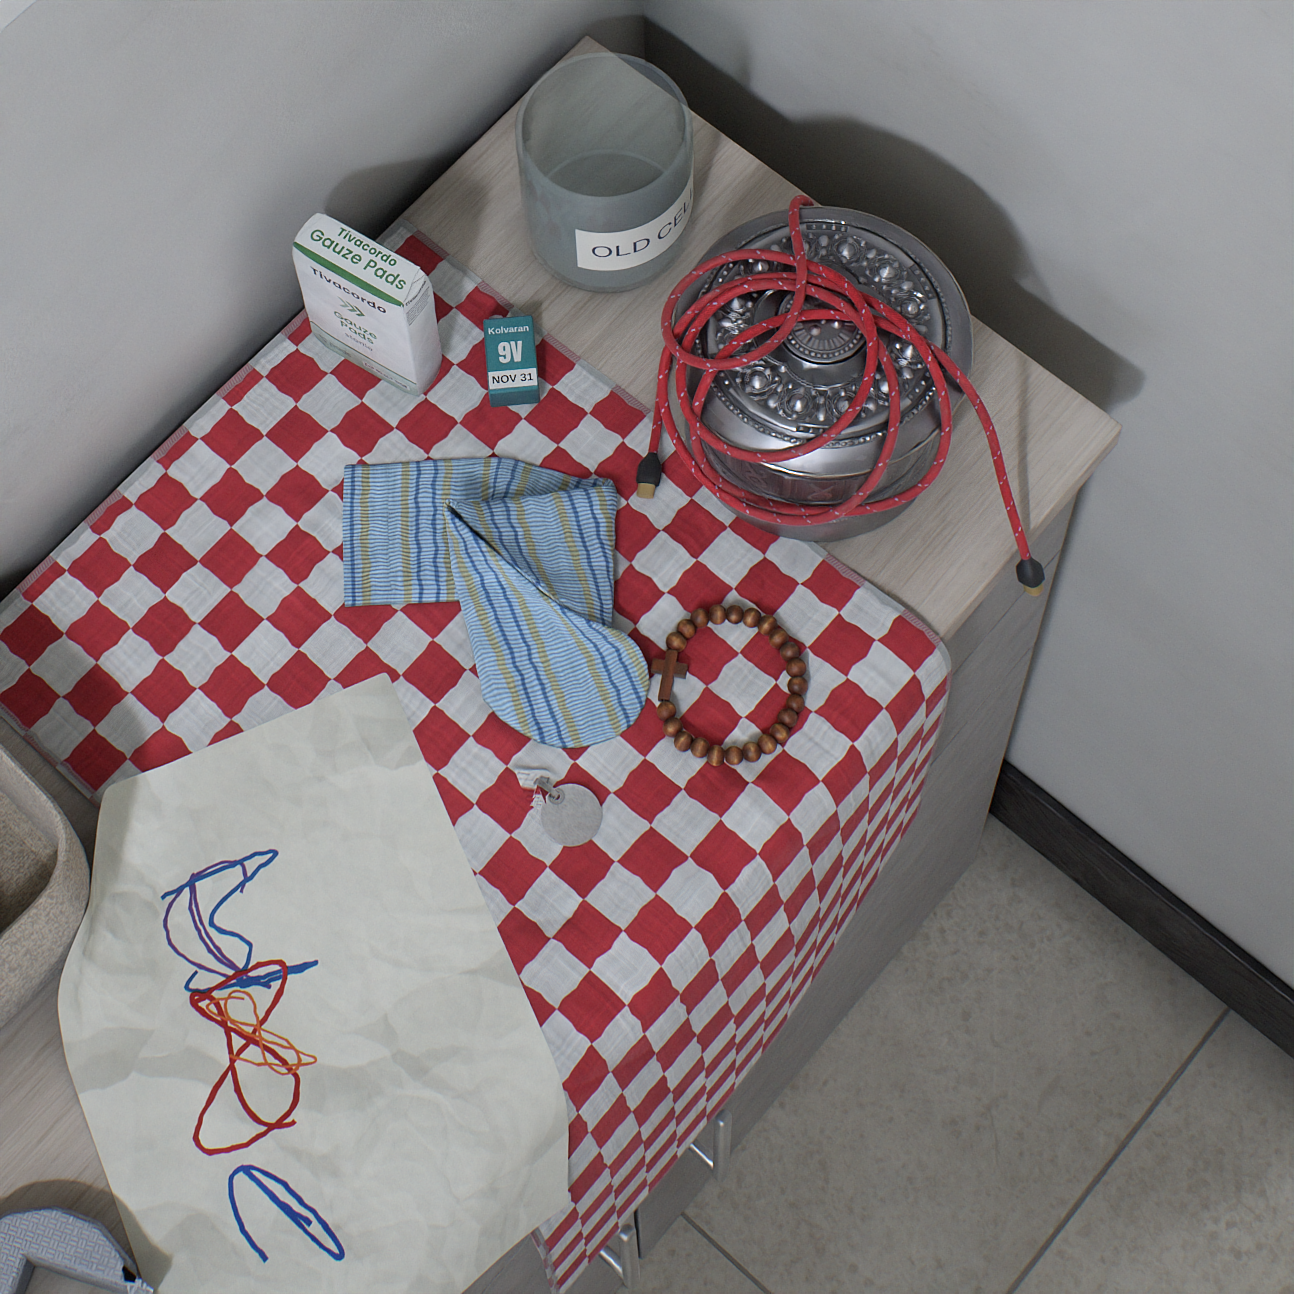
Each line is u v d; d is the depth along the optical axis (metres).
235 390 1.528
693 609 1.450
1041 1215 2.071
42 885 1.392
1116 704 1.920
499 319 1.521
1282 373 1.466
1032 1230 2.067
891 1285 2.053
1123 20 1.348
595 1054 1.347
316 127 1.466
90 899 1.350
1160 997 2.145
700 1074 1.451
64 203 1.315
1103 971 2.157
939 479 1.480
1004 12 1.418
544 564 1.443
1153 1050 2.126
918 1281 2.053
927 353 1.387
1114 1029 2.135
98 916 1.379
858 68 1.566
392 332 1.462
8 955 1.297
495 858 1.391
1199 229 1.428
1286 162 1.332
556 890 1.381
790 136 1.683
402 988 1.361
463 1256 1.321
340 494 1.494
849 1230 2.074
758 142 1.719
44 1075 1.352
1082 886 2.184
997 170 1.533
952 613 1.443
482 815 1.402
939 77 1.509
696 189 1.576
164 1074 1.348
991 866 2.202
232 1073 1.347
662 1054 1.392
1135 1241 2.059
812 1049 2.047
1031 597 1.652
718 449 1.387
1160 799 1.980
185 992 1.367
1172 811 1.979
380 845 1.397
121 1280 1.281
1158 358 1.549
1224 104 1.335
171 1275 1.302
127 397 1.478
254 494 1.497
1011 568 1.548
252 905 1.386
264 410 1.521
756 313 1.412
